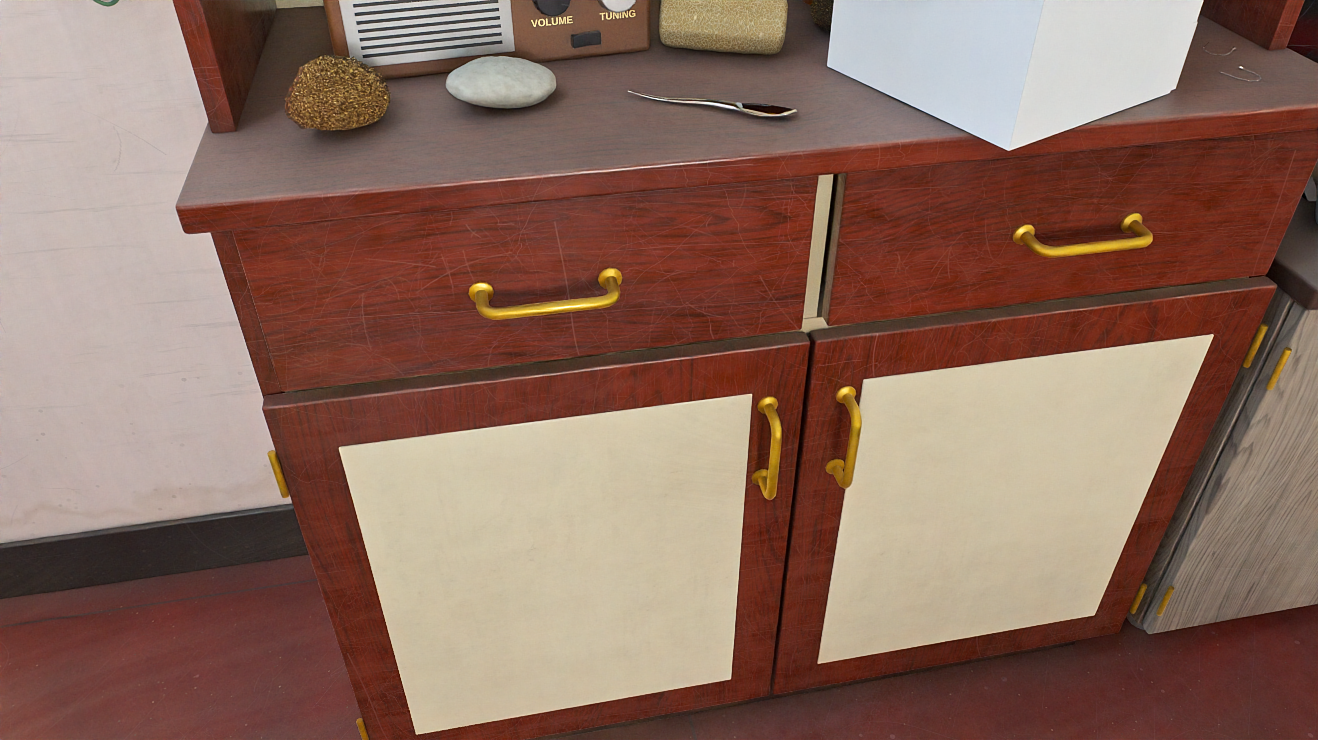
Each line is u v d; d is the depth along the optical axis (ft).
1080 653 4.295
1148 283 2.920
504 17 2.692
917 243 2.659
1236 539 3.782
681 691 3.709
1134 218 2.744
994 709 4.076
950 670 4.224
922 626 3.761
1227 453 3.501
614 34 2.818
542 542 3.062
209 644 4.318
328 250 2.324
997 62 2.300
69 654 4.275
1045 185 2.628
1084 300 2.964
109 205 3.541
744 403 2.879
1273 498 3.666
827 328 2.849
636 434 2.868
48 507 4.291
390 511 2.857
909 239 2.646
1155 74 2.554
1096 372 3.101
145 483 4.318
